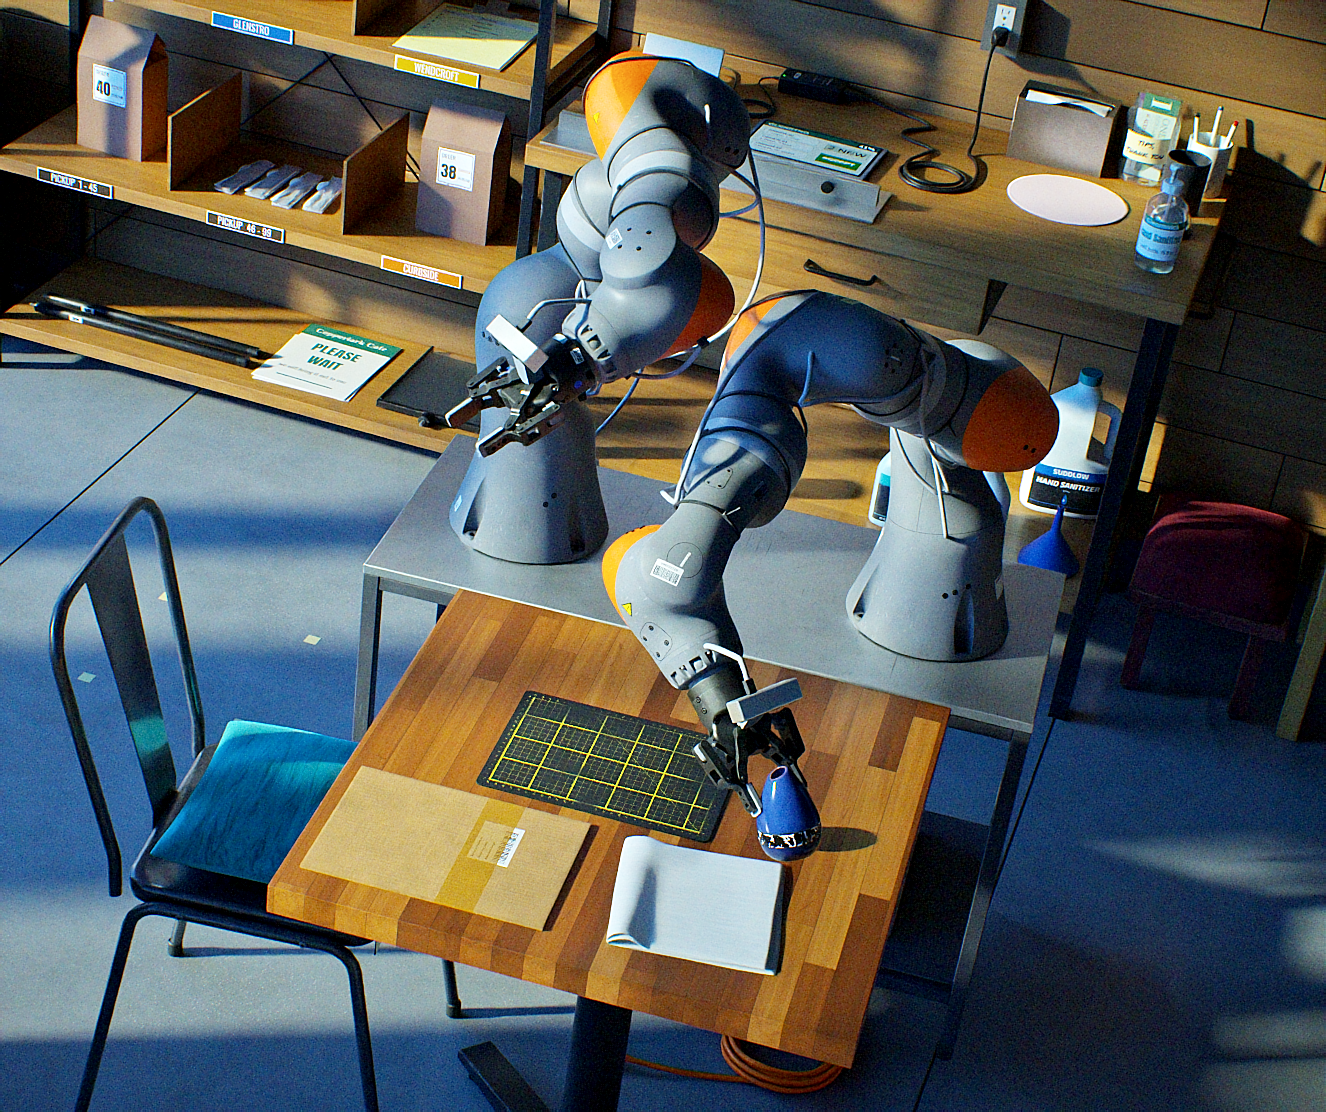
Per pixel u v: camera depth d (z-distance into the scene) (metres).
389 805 3.031
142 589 4.716
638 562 2.911
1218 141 4.629
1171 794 4.541
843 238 4.345
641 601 2.921
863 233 4.328
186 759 4.287
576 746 3.183
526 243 4.806
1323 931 4.252
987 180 4.567
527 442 2.908
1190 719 4.758
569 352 2.932
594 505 3.717
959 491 3.538
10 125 5.524
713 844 3.048
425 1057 3.739
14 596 4.646
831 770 3.208
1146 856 4.373
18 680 4.424
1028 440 3.397
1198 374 4.899
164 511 4.961
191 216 5.028
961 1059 3.873
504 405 2.975
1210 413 4.930
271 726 3.516
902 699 3.365
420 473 5.205
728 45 4.889
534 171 4.727
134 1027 3.721
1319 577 4.952
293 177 5.190
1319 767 4.671
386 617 4.732
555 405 2.906
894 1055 3.863
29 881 3.972
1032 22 4.672
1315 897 4.330
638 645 3.401
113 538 3.278
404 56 4.702
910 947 3.803
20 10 5.374
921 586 3.556
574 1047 3.328
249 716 4.414
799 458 3.043
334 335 5.420
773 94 4.811
